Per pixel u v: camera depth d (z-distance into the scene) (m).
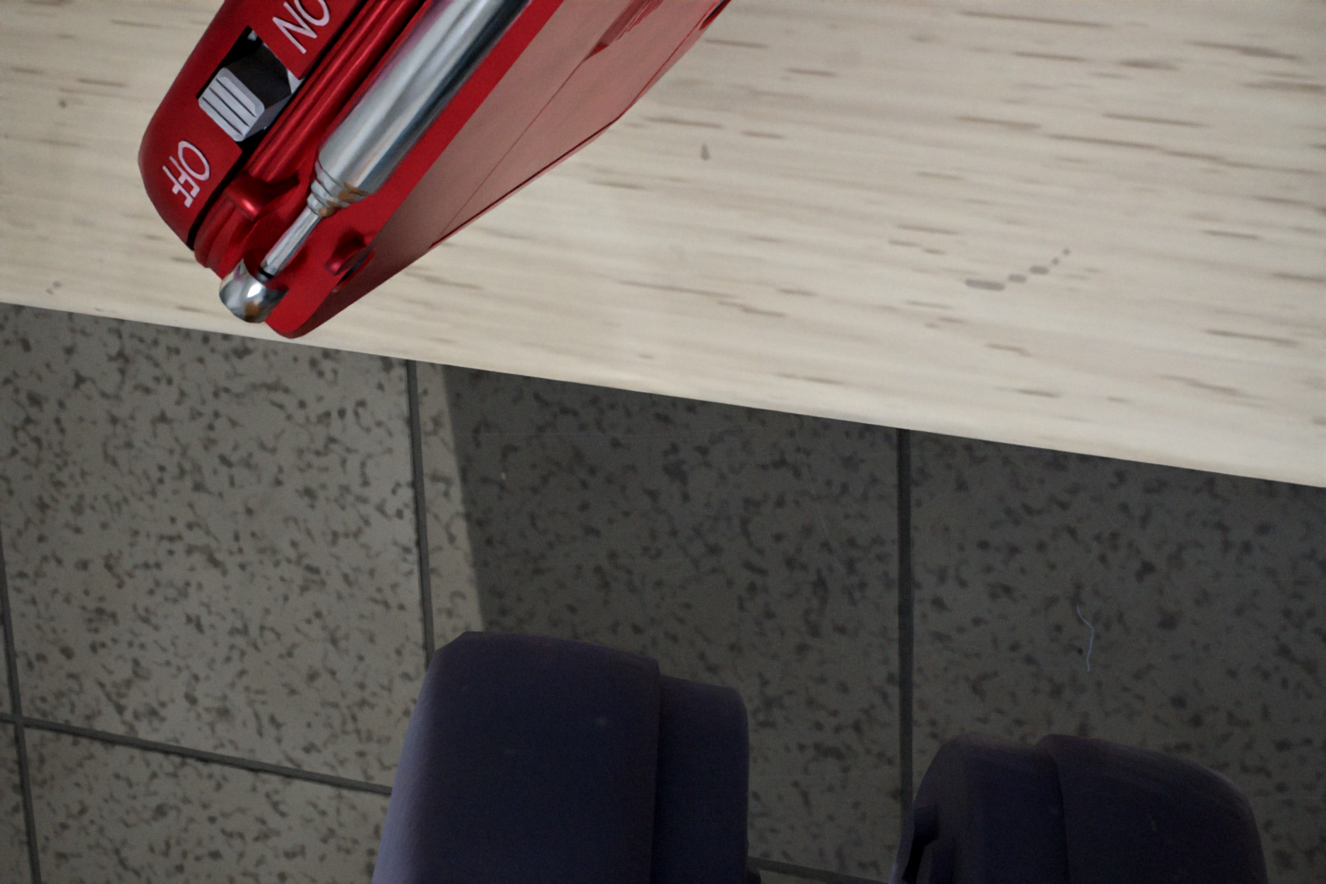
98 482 1.480
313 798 1.496
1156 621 1.303
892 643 1.352
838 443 1.330
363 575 1.442
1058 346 0.330
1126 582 1.302
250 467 1.445
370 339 0.361
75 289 0.373
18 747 1.555
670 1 0.299
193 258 0.366
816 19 0.327
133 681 1.512
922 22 0.323
